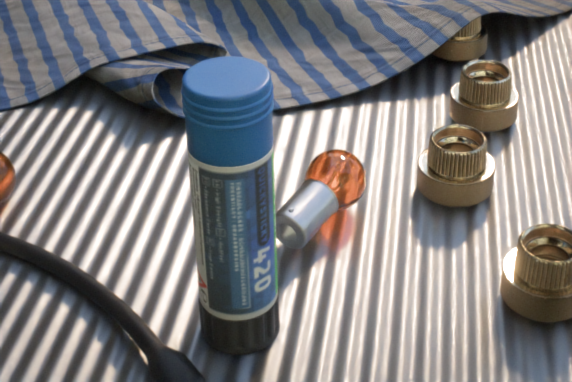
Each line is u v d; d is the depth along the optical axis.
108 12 0.501
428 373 0.293
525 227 0.357
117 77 0.444
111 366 0.299
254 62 0.283
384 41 0.468
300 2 0.495
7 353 0.303
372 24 0.476
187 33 0.480
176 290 0.332
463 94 0.418
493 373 0.291
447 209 0.370
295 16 0.495
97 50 0.467
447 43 0.471
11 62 0.484
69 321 0.318
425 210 0.370
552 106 0.437
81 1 0.516
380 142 0.415
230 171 0.274
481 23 0.487
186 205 0.377
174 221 0.368
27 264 0.345
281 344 0.307
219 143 0.271
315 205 0.347
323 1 0.491
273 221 0.292
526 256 0.307
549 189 0.379
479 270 0.336
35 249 0.342
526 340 0.303
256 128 0.272
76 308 0.324
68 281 0.331
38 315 0.320
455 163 0.363
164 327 0.315
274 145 0.415
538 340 0.303
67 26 0.496
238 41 0.498
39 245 0.355
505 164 0.396
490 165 0.373
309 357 0.301
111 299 0.316
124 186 0.389
